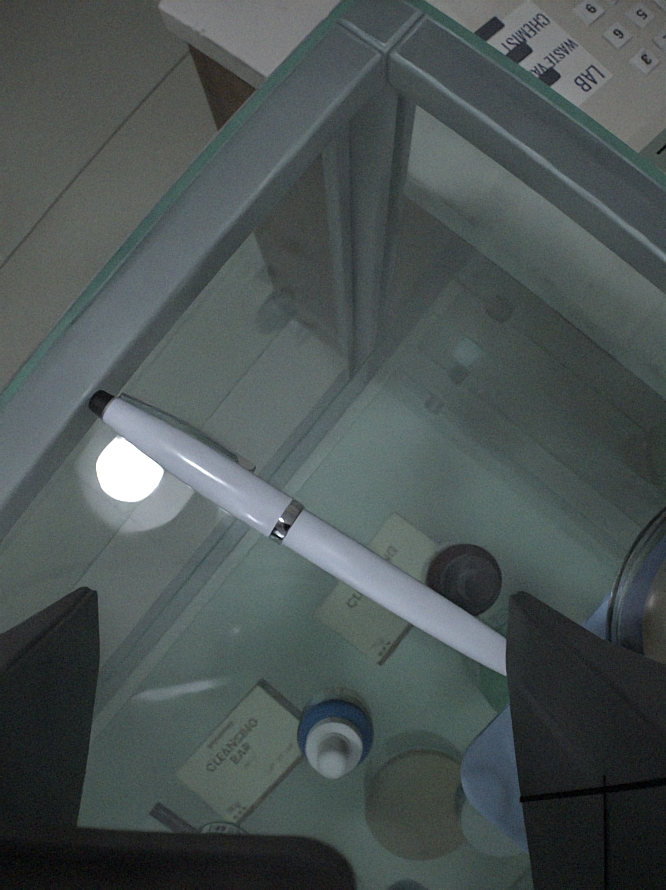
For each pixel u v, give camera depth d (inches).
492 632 9.60
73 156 50.85
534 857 5.10
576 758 4.54
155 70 51.07
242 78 20.81
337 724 16.33
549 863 4.83
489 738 9.71
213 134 50.64
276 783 26.20
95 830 2.86
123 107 50.97
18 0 51.79
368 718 17.57
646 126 17.99
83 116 51.01
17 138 51.07
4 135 51.11
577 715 4.56
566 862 4.57
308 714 17.25
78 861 2.76
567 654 4.75
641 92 18.09
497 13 18.32
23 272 50.43
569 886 4.49
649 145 17.71
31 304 50.27
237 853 2.77
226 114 24.29
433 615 9.54
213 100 24.55
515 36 18.25
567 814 4.61
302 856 2.77
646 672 4.38
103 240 50.40
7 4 51.80
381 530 26.64
